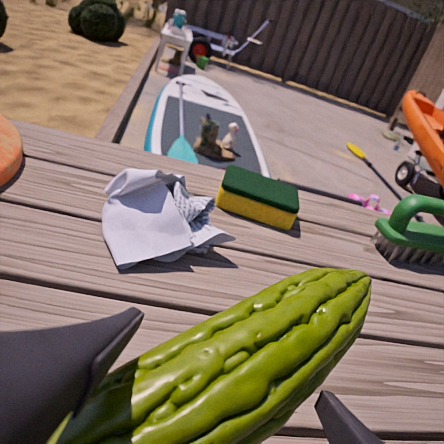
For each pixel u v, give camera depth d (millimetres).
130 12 7720
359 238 494
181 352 95
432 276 471
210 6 5957
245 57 6403
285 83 6660
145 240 320
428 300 418
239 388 89
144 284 303
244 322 102
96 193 389
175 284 314
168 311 287
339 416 95
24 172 379
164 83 4050
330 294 122
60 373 53
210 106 3260
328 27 6264
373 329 345
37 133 459
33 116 2386
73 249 310
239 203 435
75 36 4801
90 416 79
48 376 50
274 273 370
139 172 328
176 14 4730
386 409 270
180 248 323
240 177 454
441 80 5093
